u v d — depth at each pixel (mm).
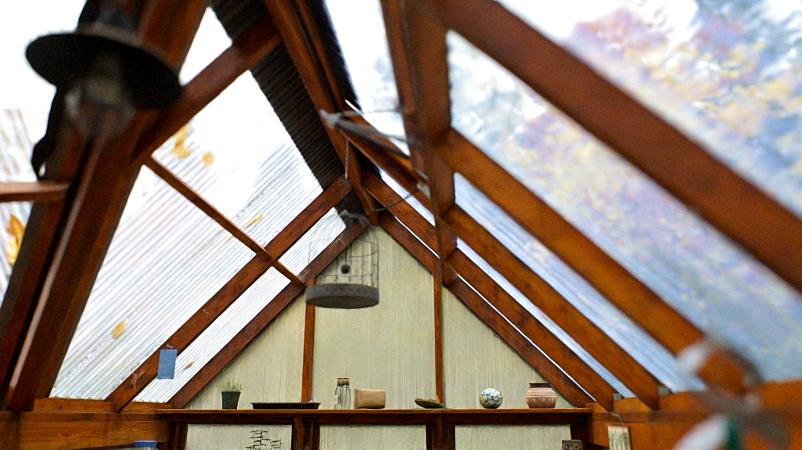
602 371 2433
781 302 1050
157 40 1410
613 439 2364
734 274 1088
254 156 2284
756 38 661
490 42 950
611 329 1900
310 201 2895
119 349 2508
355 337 3275
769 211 816
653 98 888
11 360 2034
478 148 1557
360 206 3433
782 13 626
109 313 2254
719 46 725
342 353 3254
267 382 3246
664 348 1372
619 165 1105
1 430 1951
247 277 2800
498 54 941
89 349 2317
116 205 1804
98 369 2490
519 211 1490
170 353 2692
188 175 2050
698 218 852
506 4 970
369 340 3261
